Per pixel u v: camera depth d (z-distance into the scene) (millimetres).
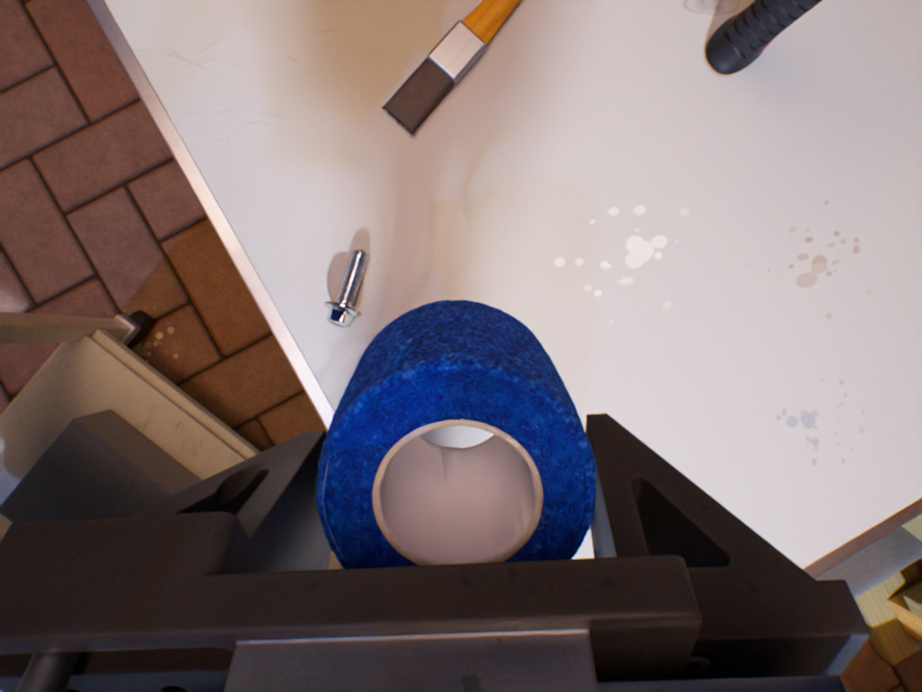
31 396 880
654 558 73
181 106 423
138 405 890
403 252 435
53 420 882
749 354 454
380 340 135
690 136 449
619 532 104
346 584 74
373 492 108
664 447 450
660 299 449
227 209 426
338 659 70
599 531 118
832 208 457
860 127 458
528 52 440
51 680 75
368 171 433
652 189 448
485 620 69
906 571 1161
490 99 438
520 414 104
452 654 70
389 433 105
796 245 456
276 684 69
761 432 455
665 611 68
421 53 435
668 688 70
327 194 431
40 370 896
